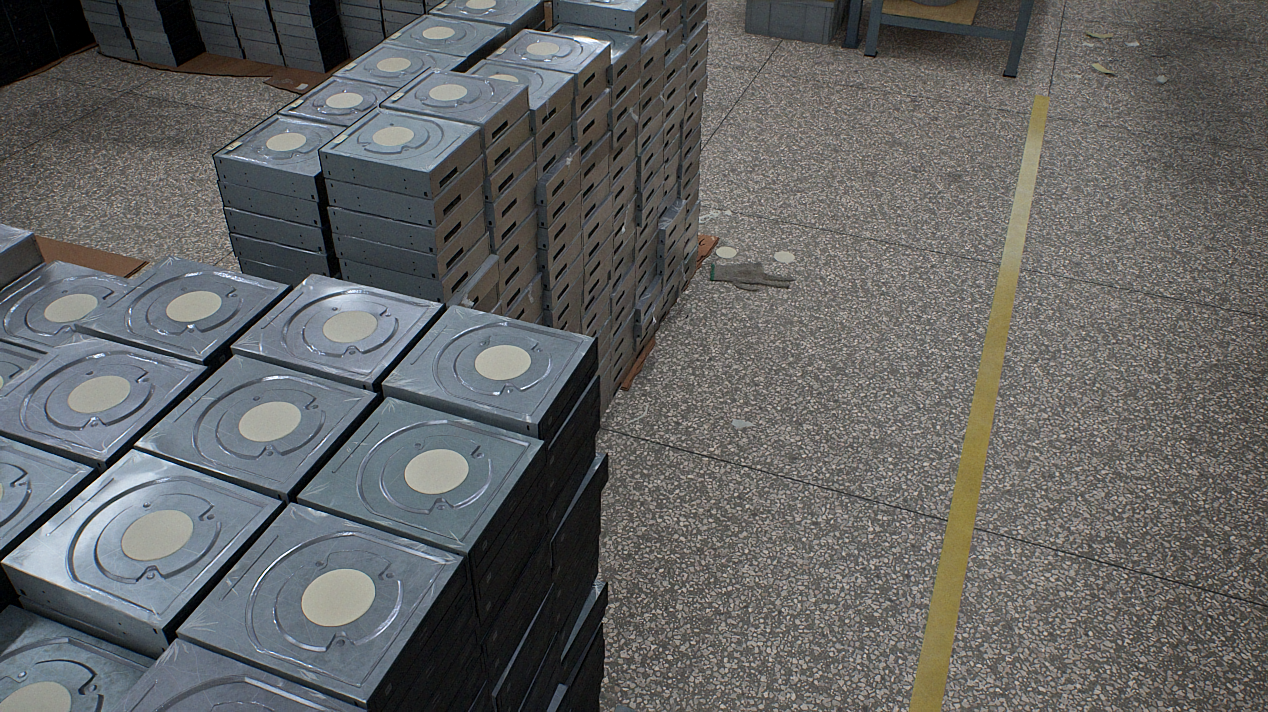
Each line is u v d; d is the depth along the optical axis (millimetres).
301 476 913
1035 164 3255
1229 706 1747
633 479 2161
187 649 771
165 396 997
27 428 961
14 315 1174
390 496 895
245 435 953
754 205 3048
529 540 988
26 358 1113
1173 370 2453
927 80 3757
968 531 2051
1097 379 2425
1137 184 3159
